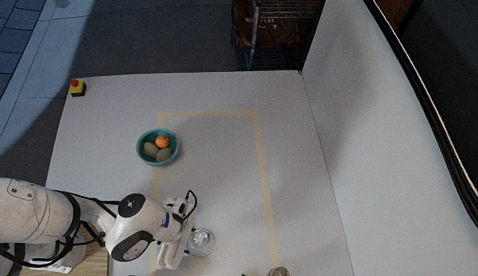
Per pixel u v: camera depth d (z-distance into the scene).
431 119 0.573
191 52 2.527
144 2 2.878
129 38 2.573
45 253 0.765
